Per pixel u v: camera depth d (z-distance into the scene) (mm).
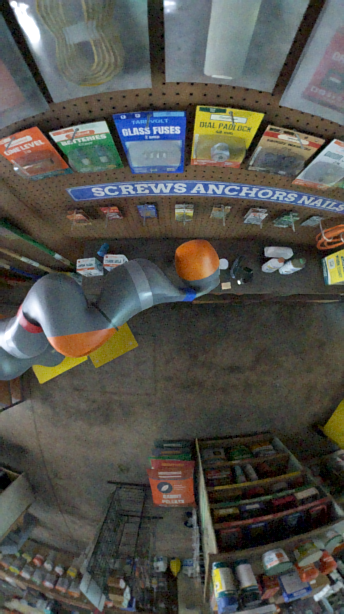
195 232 996
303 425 1862
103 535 976
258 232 979
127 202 704
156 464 1404
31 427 1699
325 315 1997
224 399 1859
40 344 513
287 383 1903
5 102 188
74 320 448
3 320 526
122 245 1044
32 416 1717
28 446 1663
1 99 177
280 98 281
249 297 1459
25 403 1727
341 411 1634
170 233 1004
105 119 337
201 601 845
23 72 152
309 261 1091
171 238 1061
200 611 643
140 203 718
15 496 1245
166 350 1881
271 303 1853
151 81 258
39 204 629
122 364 1845
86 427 1751
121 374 1835
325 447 1841
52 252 976
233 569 485
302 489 916
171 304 1806
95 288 1014
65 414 1751
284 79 234
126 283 504
